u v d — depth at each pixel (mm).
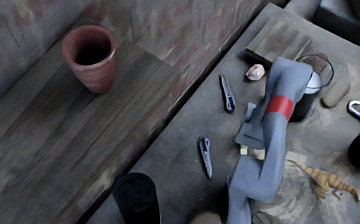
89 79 528
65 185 529
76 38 530
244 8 1205
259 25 1262
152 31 839
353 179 1072
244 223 669
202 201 1069
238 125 1144
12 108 574
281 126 607
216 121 1151
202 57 1150
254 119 867
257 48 1180
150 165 1112
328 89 1154
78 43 539
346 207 1046
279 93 654
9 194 528
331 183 990
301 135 1124
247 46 1185
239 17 1212
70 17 613
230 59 1223
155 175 1101
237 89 1185
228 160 1107
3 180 536
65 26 615
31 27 561
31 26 560
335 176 983
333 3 1348
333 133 1121
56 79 588
